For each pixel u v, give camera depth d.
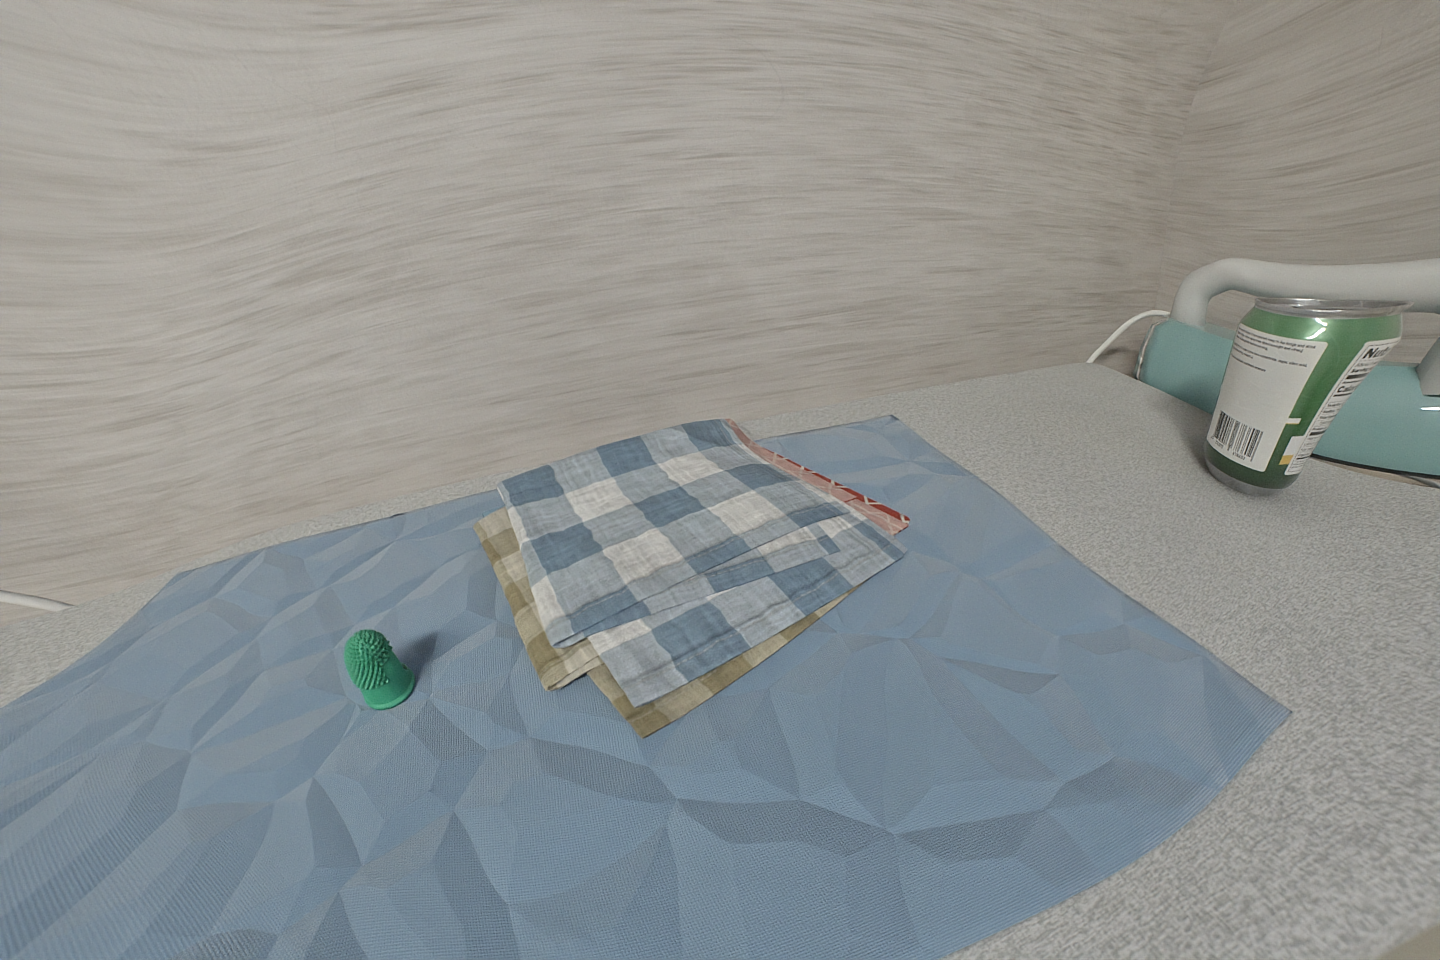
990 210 0.415
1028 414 0.373
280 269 0.276
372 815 0.144
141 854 0.128
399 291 0.313
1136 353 0.564
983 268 0.441
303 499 0.352
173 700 0.180
